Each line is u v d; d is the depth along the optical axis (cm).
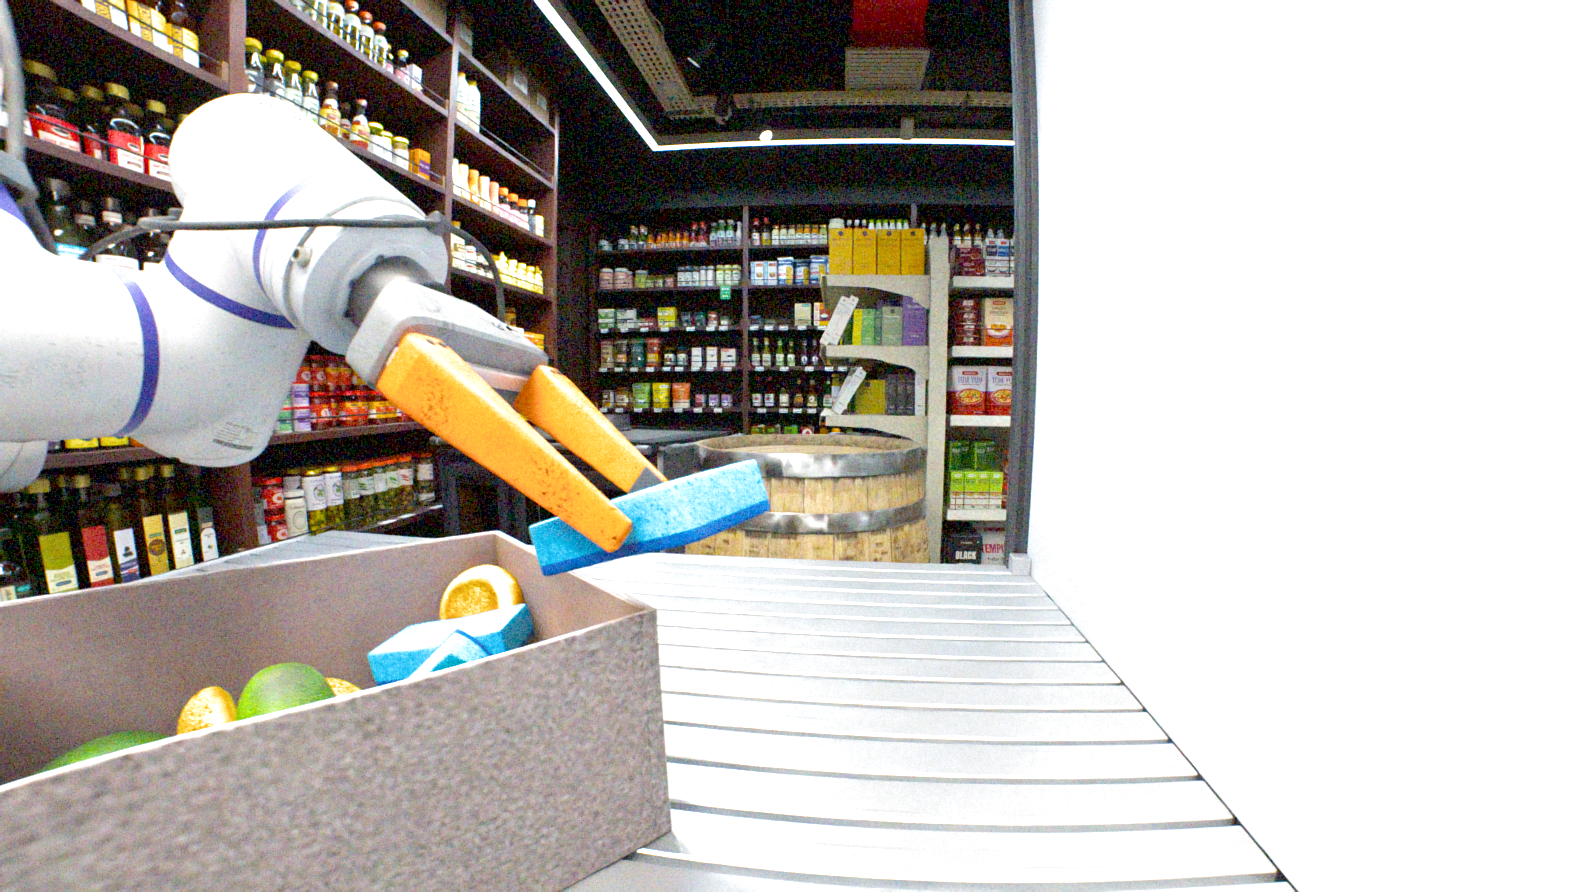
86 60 102.1
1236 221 35.4
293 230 26.3
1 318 20.6
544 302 304.0
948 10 371.2
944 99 320.9
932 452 209.8
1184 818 33.3
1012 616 69.9
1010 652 59.9
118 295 24.9
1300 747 27.8
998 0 355.5
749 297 439.7
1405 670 21.6
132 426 27.0
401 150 187.6
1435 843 19.4
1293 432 30.5
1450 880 18.7
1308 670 28.0
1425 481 21.3
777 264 440.7
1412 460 22.0
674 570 88.6
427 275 30.1
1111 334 57.7
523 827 27.0
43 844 14.6
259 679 30.4
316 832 20.0
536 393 34.0
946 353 205.5
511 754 26.4
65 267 23.5
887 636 65.0
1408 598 21.8
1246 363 35.1
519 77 258.1
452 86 205.3
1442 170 20.0
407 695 22.6
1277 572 31.4
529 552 43.6
